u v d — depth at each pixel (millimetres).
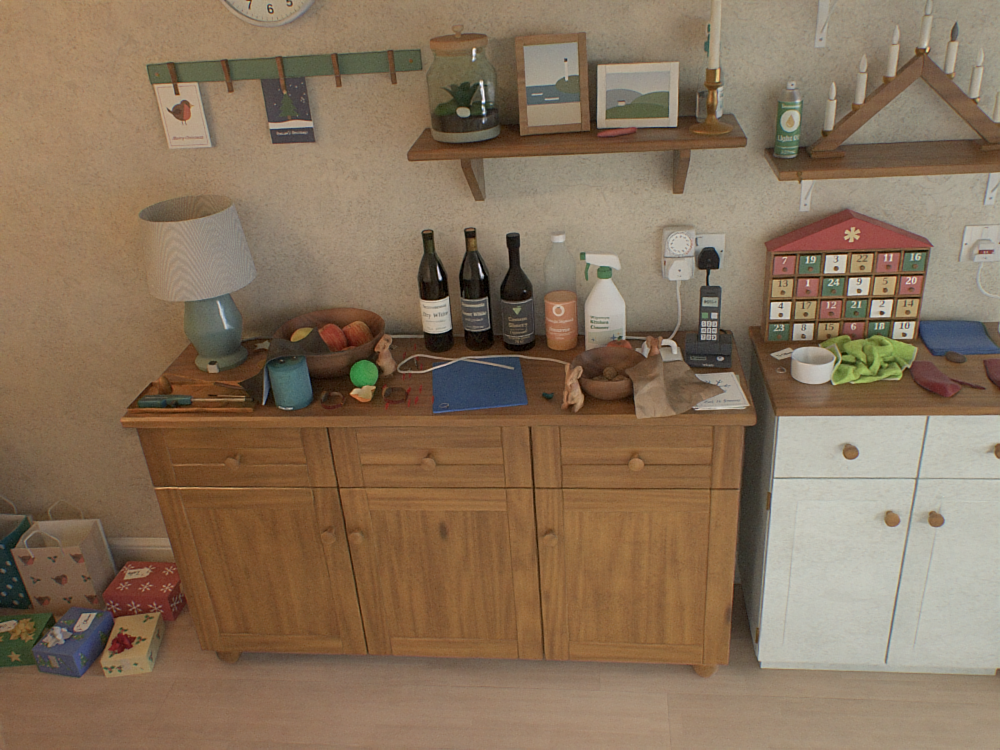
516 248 2107
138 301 2401
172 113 2131
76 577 2604
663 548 2087
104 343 2473
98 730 2285
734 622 2463
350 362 2108
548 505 2059
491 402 1987
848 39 1924
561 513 2065
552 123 1952
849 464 1950
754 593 2264
